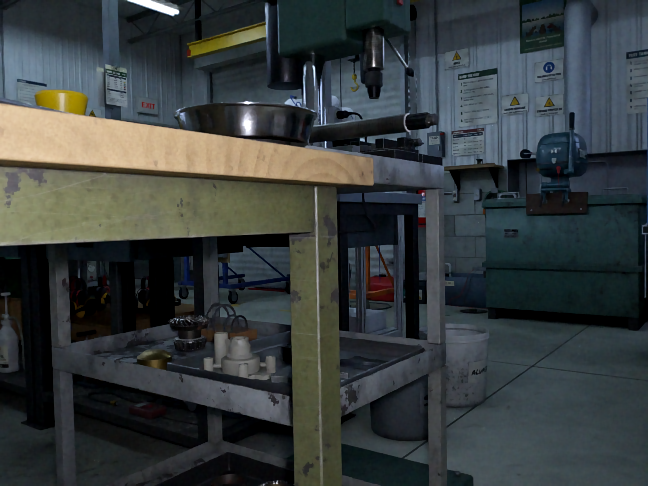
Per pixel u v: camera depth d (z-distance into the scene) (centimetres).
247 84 714.1
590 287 409.5
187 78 780.9
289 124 57.3
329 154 58.9
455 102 563.5
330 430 64.5
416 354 111.9
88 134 37.4
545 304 427.9
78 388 231.0
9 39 603.0
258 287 700.0
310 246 62.9
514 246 439.4
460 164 563.1
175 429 183.0
